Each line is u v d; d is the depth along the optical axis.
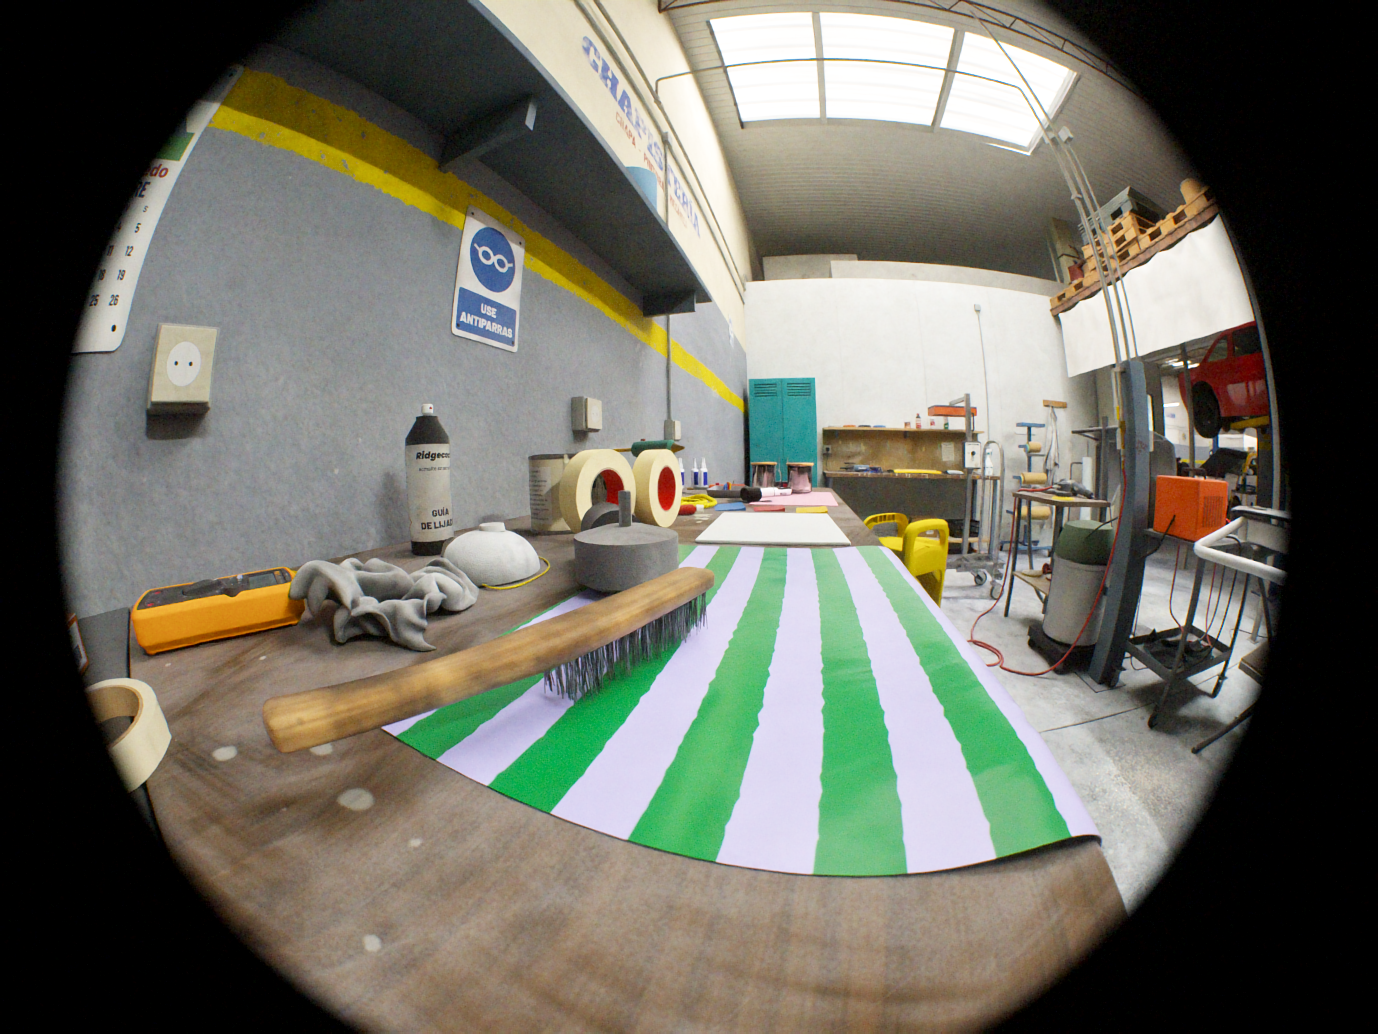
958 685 0.168
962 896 0.057
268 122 0.188
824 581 0.383
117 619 0.105
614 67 1.125
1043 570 1.927
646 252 1.185
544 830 0.104
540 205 0.860
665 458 0.726
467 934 0.056
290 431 0.389
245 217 0.237
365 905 0.052
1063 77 0.972
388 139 0.413
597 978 0.050
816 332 4.346
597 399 1.176
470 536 0.402
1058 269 4.376
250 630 0.190
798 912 0.070
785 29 1.865
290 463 0.392
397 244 0.512
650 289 1.502
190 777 0.053
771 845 0.098
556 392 1.039
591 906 0.075
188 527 0.241
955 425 3.950
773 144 3.547
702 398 2.565
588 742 0.157
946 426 3.866
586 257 1.133
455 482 0.715
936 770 0.114
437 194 0.563
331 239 0.388
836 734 0.154
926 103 2.349
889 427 4.204
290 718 0.077
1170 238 0.949
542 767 0.137
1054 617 1.446
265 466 0.354
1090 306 2.479
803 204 4.793
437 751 0.136
